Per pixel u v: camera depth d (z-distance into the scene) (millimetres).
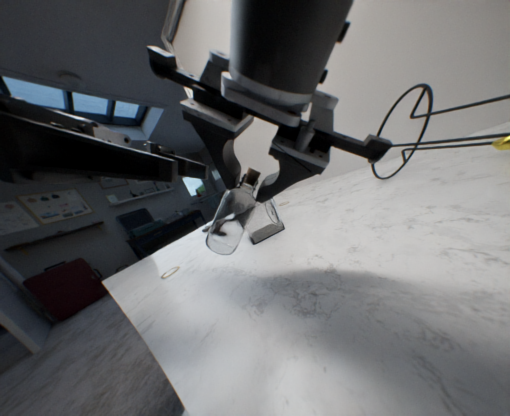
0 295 1983
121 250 3152
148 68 1775
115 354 1277
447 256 136
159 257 553
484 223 157
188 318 185
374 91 525
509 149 266
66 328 2146
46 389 1292
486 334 91
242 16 71
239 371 113
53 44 1403
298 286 161
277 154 109
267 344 121
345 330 109
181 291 253
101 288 2669
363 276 143
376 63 504
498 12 406
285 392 94
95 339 1601
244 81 84
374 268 147
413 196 249
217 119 106
